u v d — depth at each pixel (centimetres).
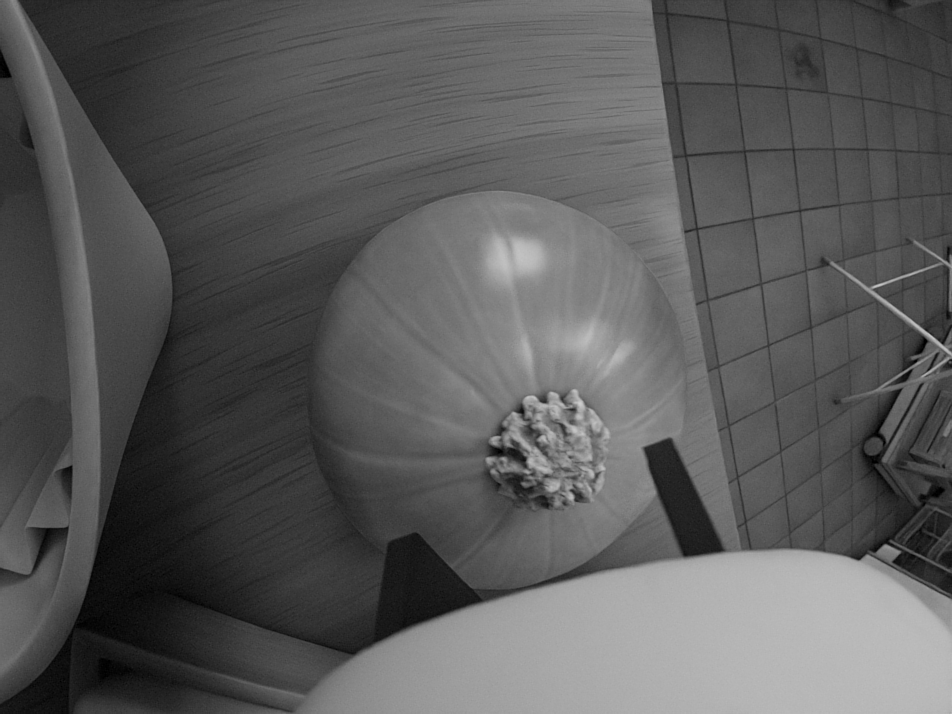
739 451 148.1
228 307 6.4
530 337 6.6
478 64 8.9
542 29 9.6
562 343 7.0
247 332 6.9
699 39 97.2
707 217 116.5
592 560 15.9
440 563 5.2
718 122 109.4
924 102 167.6
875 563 216.5
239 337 6.8
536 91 10.3
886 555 230.3
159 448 5.5
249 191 6.1
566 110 11.0
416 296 5.6
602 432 7.5
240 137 5.5
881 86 147.1
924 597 191.9
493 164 10.2
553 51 10.1
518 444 6.4
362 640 10.2
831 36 124.6
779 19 110.0
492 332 6.1
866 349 180.9
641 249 14.1
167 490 5.7
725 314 129.7
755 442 151.9
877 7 134.1
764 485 160.9
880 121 151.8
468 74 8.8
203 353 6.1
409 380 5.5
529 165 10.9
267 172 6.3
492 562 7.3
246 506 7.4
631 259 8.8
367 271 5.6
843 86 134.6
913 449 192.7
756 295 135.4
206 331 6.1
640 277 8.8
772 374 149.1
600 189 12.6
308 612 8.9
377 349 5.3
